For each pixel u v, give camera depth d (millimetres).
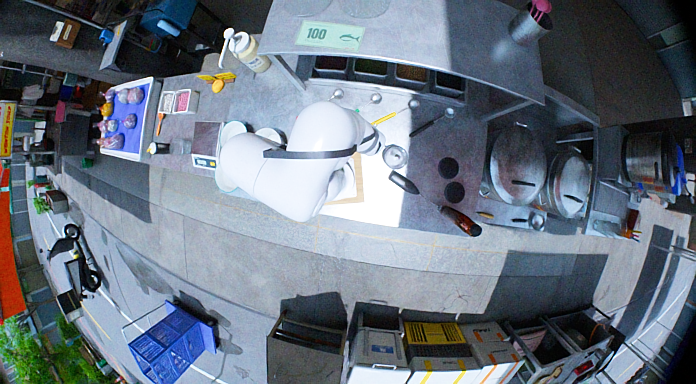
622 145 406
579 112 556
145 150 1068
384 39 389
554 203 662
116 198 2095
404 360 1116
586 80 1115
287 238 1706
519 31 299
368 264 1626
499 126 978
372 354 1174
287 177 254
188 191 1833
